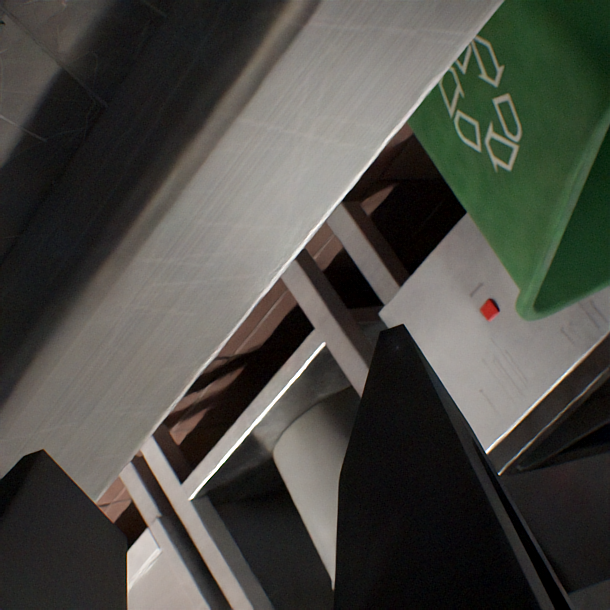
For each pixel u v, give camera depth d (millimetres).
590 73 1335
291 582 2549
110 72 252
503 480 2910
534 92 1423
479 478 72
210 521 2433
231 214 271
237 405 2726
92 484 332
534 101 1429
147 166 255
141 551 2507
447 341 2113
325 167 276
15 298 279
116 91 257
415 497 72
